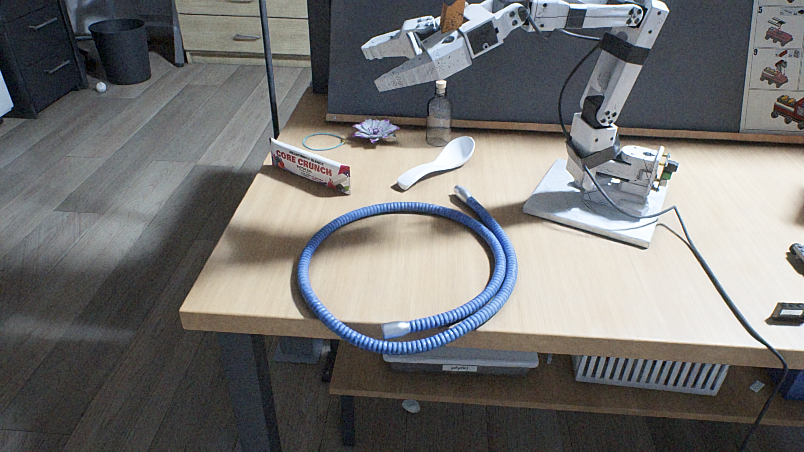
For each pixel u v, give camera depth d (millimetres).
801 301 619
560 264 664
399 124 965
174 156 2443
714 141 949
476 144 922
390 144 915
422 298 610
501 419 1367
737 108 939
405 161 868
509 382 1183
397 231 713
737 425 1366
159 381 1440
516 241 700
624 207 724
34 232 1962
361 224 724
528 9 574
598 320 587
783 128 938
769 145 941
